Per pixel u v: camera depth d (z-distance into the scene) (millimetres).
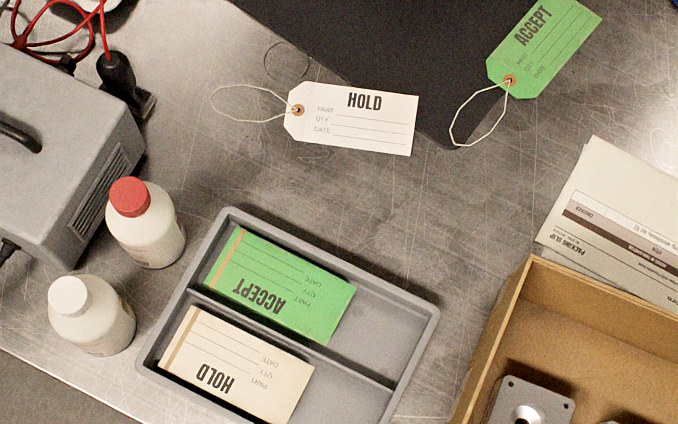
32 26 911
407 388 864
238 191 914
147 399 859
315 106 935
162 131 929
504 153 927
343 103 935
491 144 930
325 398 857
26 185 793
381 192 915
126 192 766
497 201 914
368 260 897
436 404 861
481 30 958
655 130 935
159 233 806
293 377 850
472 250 900
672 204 912
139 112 920
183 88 942
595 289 766
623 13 970
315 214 908
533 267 780
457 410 800
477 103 937
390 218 908
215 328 861
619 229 904
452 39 955
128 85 886
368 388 860
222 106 938
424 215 909
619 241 901
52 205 788
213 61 951
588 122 937
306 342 871
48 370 866
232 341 858
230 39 957
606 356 871
